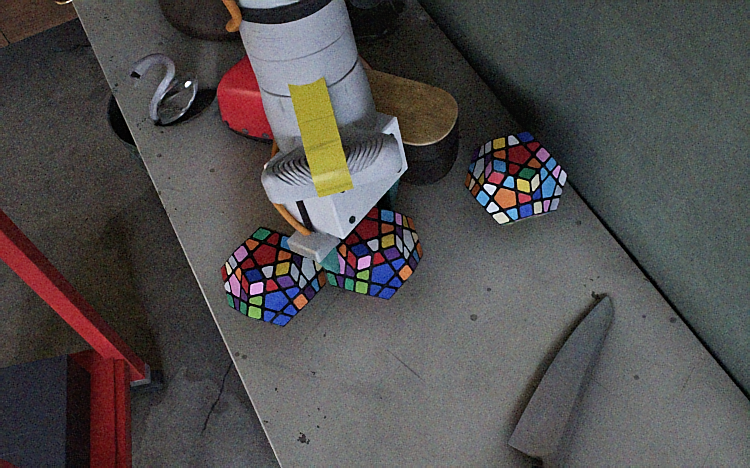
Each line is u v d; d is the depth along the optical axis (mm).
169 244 1766
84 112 2003
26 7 1814
